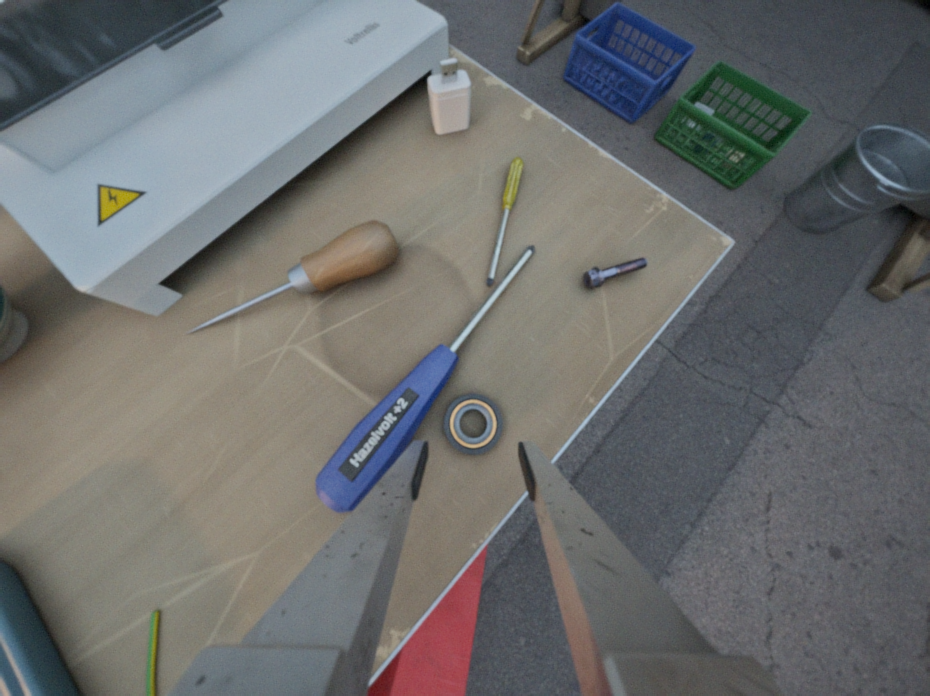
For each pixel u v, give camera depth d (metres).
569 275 0.206
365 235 0.175
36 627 0.144
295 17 0.218
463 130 0.242
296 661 0.053
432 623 0.770
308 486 0.167
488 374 0.186
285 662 0.053
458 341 0.180
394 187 0.225
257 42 0.210
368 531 0.087
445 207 0.221
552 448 0.174
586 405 0.181
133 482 0.166
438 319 0.196
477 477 0.169
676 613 0.063
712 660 0.052
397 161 0.233
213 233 0.188
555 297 0.201
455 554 0.158
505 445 0.174
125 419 0.176
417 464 0.128
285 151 0.191
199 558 0.156
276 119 0.191
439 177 0.229
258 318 0.195
